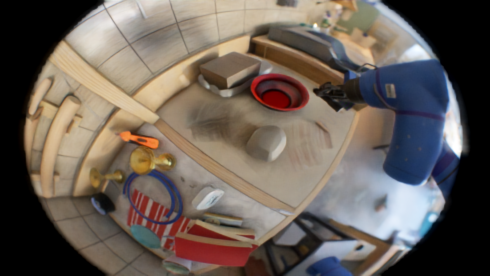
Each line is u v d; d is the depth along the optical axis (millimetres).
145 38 158
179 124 384
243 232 240
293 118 401
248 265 350
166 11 111
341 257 237
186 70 360
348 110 426
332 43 307
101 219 198
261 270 303
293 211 311
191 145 367
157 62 262
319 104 425
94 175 206
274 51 466
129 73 216
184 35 234
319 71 431
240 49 451
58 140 79
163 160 301
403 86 65
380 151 1173
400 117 86
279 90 426
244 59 341
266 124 391
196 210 305
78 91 110
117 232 205
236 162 354
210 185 330
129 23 82
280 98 419
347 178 1068
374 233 724
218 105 407
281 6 256
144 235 241
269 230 288
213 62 334
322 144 376
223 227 264
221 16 228
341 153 370
